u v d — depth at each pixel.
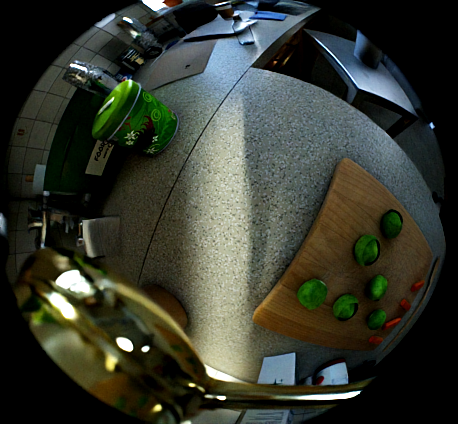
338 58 0.144
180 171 0.227
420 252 0.062
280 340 0.172
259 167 0.187
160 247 0.241
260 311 0.165
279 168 0.179
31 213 0.117
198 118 0.216
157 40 0.234
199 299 0.218
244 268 0.195
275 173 0.181
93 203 0.340
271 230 0.183
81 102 0.110
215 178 0.207
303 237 0.170
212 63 0.209
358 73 0.131
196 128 0.217
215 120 0.206
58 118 0.207
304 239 0.169
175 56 0.245
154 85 0.259
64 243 0.276
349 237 0.130
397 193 0.110
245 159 0.193
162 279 0.243
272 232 0.183
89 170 0.216
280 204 0.179
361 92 0.155
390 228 0.090
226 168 0.202
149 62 0.292
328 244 0.140
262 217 0.187
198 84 0.218
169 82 0.242
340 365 0.093
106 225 0.248
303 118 0.163
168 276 0.238
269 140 0.182
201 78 0.216
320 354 0.140
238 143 0.196
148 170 0.250
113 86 0.241
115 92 0.122
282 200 0.179
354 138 0.137
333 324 0.127
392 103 0.104
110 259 0.308
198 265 0.217
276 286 0.168
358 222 0.126
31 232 0.159
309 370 0.140
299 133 0.167
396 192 0.111
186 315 0.224
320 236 0.143
